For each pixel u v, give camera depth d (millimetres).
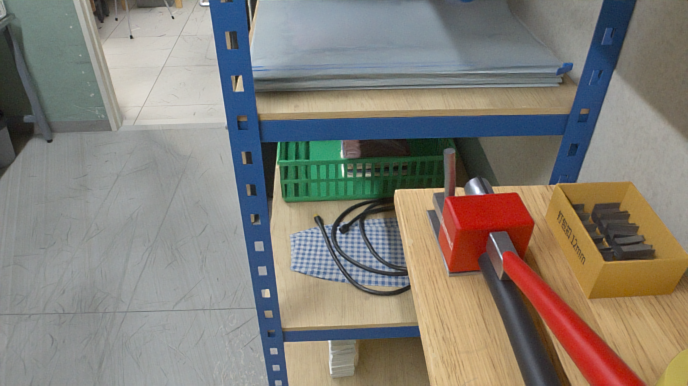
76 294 2125
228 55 553
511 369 397
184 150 2962
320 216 1071
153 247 2346
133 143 3019
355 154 1140
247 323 2020
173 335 1972
